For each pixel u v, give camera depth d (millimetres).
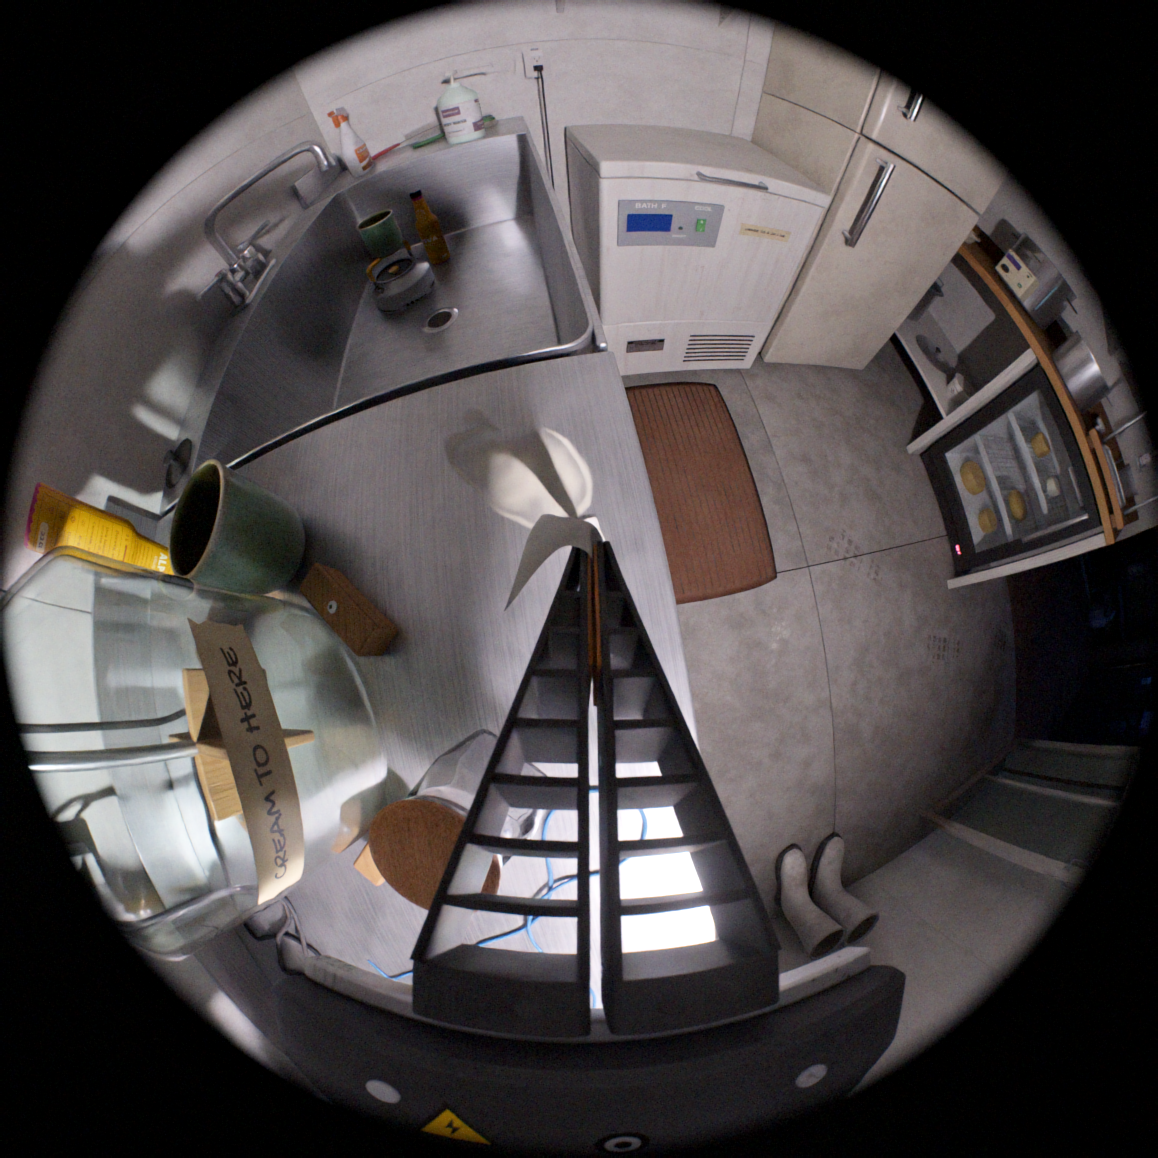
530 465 239
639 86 380
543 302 609
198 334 278
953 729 958
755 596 1104
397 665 219
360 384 593
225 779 125
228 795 122
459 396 253
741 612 1097
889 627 1061
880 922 576
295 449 254
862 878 867
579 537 115
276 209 329
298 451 254
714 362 1183
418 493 239
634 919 181
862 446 1189
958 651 1019
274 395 414
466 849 51
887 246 536
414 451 246
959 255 599
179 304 207
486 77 299
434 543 232
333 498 242
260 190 242
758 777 999
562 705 88
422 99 323
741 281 792
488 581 226
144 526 233
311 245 412
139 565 165
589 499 233
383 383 589
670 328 999
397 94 266
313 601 198
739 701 1049
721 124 506
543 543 154
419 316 621
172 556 140
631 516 231
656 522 230
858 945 530
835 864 832
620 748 78
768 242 634
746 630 1087
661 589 222
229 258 242
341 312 579
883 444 1190
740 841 958
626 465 237
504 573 227
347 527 237
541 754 81
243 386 341
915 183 254
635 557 226
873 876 841
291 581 232
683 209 552
